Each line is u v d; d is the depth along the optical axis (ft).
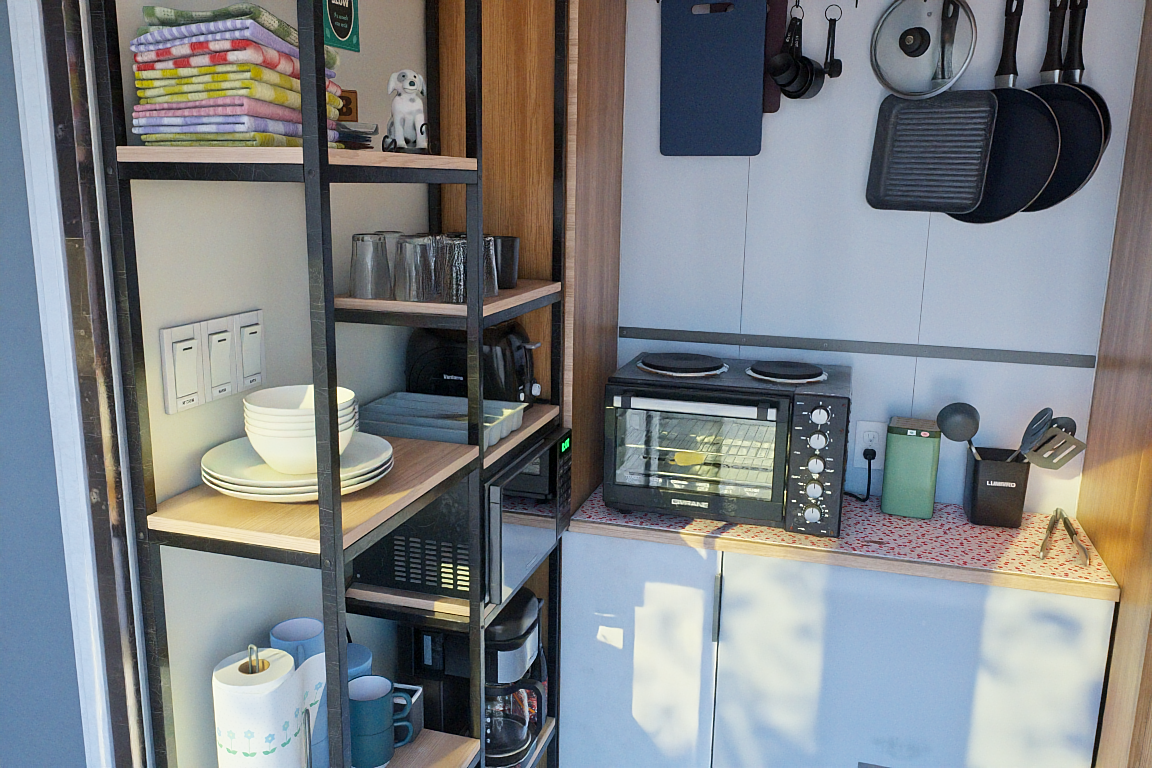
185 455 4.346
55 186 3.657
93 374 3.796
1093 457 6.582
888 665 6.264
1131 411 5.785
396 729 5.482
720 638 6.584
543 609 6.980
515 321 6.304
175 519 3.975
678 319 7.532
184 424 4.323
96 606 4.027
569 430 6.471
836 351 7.201
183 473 4.342
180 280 4.224
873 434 7.230
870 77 6.766
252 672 4.519
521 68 6.228
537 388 6.293
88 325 3.755
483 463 5.234
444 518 5.405
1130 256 6.072
